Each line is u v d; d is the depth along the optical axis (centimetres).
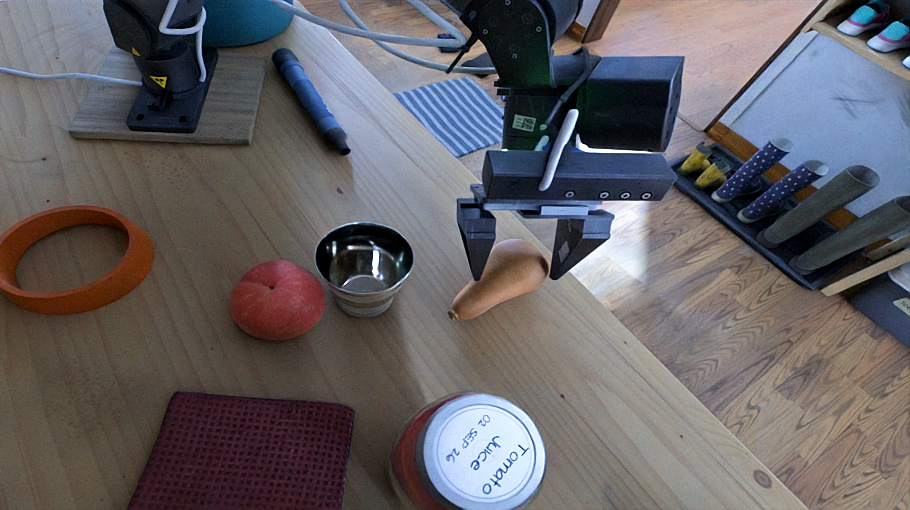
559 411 45.0
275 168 57.4
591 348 49.4
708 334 155.6
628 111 32.8
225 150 58.0
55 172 52.5
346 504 38.0
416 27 237.6
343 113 64.9
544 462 25.8
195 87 59.2
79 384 40.3
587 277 162.0
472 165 185.6
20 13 67.2
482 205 41.4
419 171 60.6
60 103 58.5
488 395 27.8
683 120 223.7
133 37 50.1
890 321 163.9
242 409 39.6
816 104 180.7
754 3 312.3
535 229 171.1
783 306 167.0
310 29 75.4
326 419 40.2
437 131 193.3
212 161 56.7
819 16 144.0
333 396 42.8
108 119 56.2
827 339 161.4
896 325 163.0
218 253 49.5
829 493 130.9
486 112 205.0
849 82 169.8
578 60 35.2
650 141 33.4
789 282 174.0
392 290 40.9
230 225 51.8
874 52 139.1
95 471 36.8
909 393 153.6
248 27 67.6
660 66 31.8
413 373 45.1
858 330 165.6
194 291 46.7
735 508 42.2
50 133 55.6
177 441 37.6
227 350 43.8
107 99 58.1
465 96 209.5
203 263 48.6
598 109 33.7
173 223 50.9
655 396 47.3
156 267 47.6
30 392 39.4
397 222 55.3
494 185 30.0
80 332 42.8
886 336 165.8
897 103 162.5
